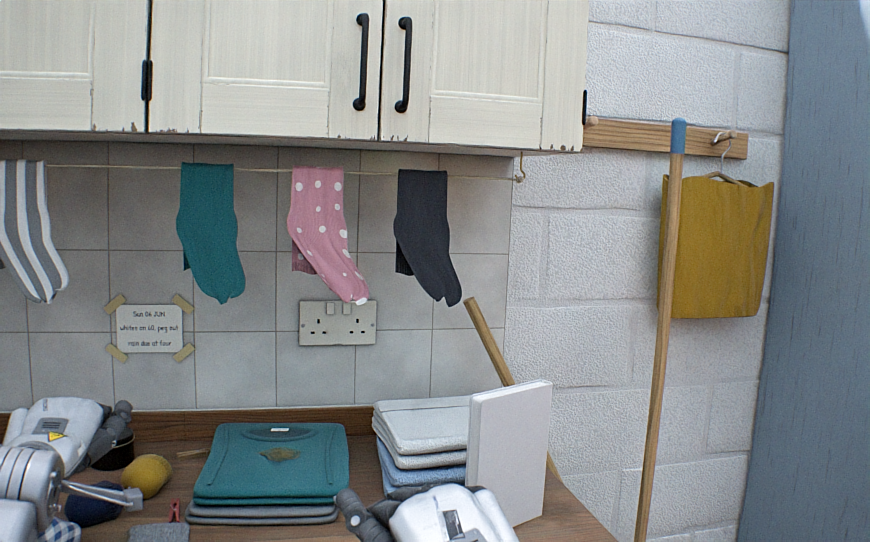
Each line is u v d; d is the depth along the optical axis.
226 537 0.904
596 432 1.479
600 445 1.487
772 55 1.475
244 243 1.216
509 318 1.385
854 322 1.294
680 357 1.511
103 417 0.829
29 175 0.874
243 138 0.947
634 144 1.382
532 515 1.004
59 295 1.139
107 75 0.840
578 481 1.486
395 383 1.328
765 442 1.542
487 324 1.362
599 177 1.396
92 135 0.916
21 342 1.131
